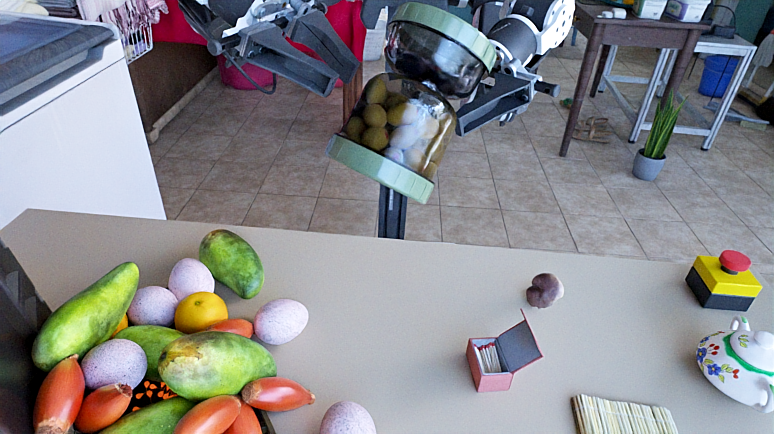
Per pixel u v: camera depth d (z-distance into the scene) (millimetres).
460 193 2494
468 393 618
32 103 1018
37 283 739
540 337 701
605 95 3796
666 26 2426
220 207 2284
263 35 453
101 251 807
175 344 501
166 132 2893
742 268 734
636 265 847
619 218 2376
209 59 3572
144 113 2674
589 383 640
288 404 554
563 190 2571
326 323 702
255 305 724
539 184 2609
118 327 607
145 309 619
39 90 1057
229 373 521
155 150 2706
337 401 599
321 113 3237
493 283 790
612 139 3129
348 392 610
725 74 3730
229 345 533
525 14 560
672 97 2514
